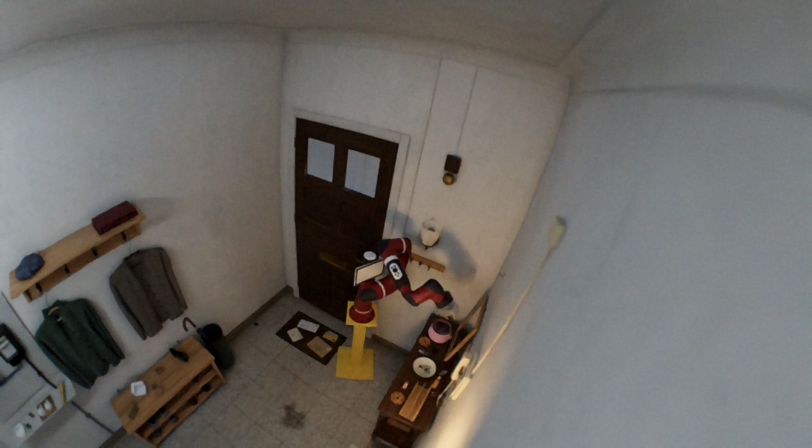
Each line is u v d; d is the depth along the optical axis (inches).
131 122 43.04
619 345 10.01
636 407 6.79
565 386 13.21
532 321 26.08
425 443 52.44
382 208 84.19
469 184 69.22
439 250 81.62
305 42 70.08
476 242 75.23
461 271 81.36
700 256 6.53
